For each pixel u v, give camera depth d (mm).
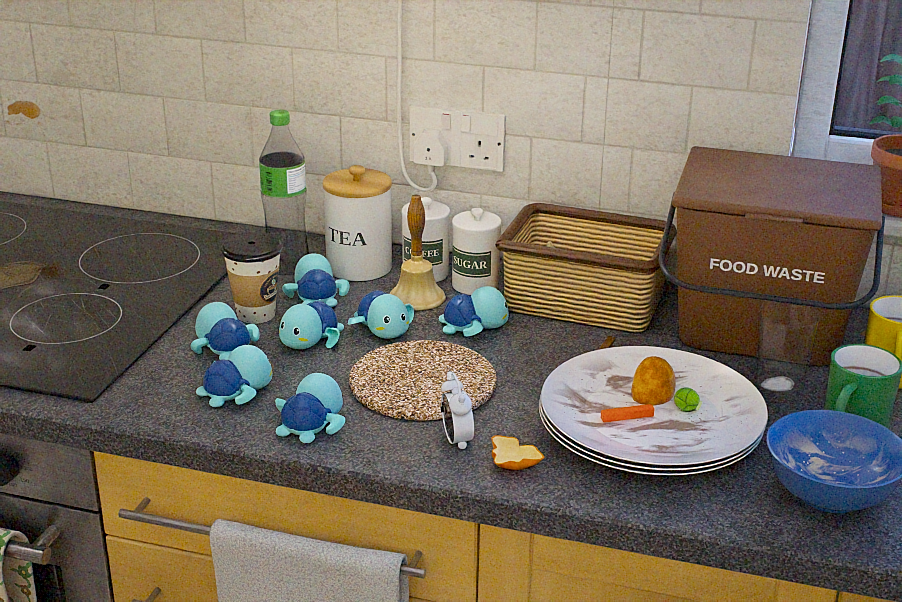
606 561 1433
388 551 1519
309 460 1479
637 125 1818
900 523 1383
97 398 1596
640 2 1740
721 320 1686
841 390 1498
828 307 1558
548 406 1523
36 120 2110
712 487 1439
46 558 1620
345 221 1853
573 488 1435
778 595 1387
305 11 1887
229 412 1570
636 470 1430
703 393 1580
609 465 1434
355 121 1943
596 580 1449
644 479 1452
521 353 1709
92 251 1967
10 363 1658
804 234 1587
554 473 1461
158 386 1623
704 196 1616
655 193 1856
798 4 1682
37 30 2033
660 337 1753
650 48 1764
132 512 1562
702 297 1676
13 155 2154
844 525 1379
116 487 1601
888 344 1609
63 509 1645
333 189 1841
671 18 1738
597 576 1446
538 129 1864
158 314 1784
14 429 1579
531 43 1810
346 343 1729
